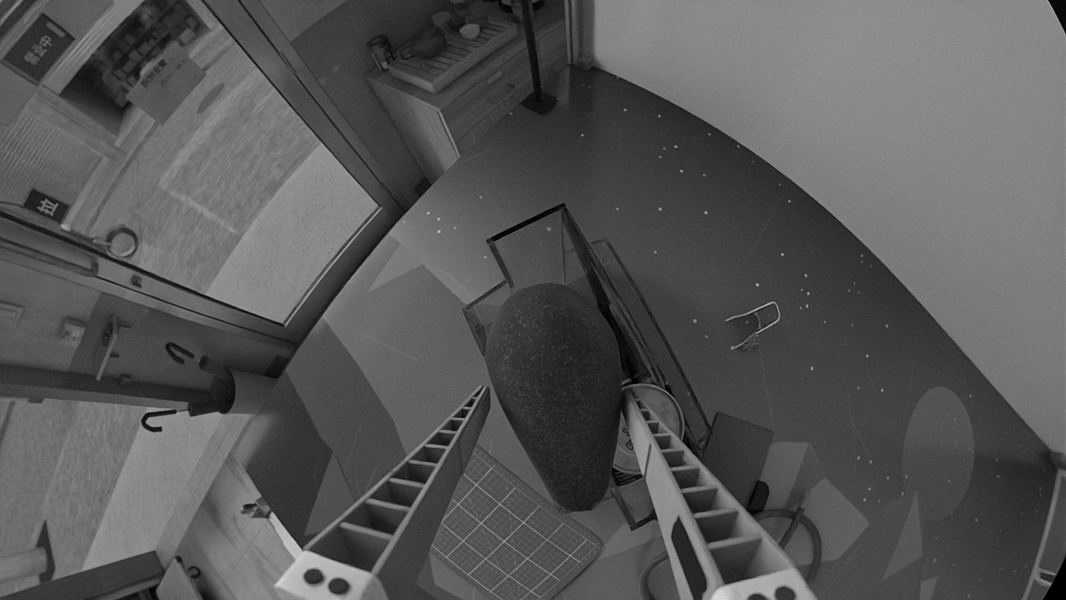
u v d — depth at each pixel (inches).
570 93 28.52
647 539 17.77
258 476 21.95
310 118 38.19
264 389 51.45
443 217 26.17
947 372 15.77
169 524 54.27
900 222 16.09
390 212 65.03
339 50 34.13
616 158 25.80
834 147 17.41
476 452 20.87
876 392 17.27
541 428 5.62
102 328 24.05
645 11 20.09
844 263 20.66
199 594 42.76
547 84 29.23
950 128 9.07
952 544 11.17
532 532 18.86
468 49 35.58
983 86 6.41
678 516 2.80
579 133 26.95
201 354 42.18
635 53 24.76
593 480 5.41
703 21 17.61
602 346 5.85
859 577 12.95
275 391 23.98
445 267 24.92
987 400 13.76
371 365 23.55
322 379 23.73
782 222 22.47
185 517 54.64
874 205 17.46
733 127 24.16
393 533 2.96
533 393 5.67
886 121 12.45
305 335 64.35
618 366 6.07
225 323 44.50
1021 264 8.68
